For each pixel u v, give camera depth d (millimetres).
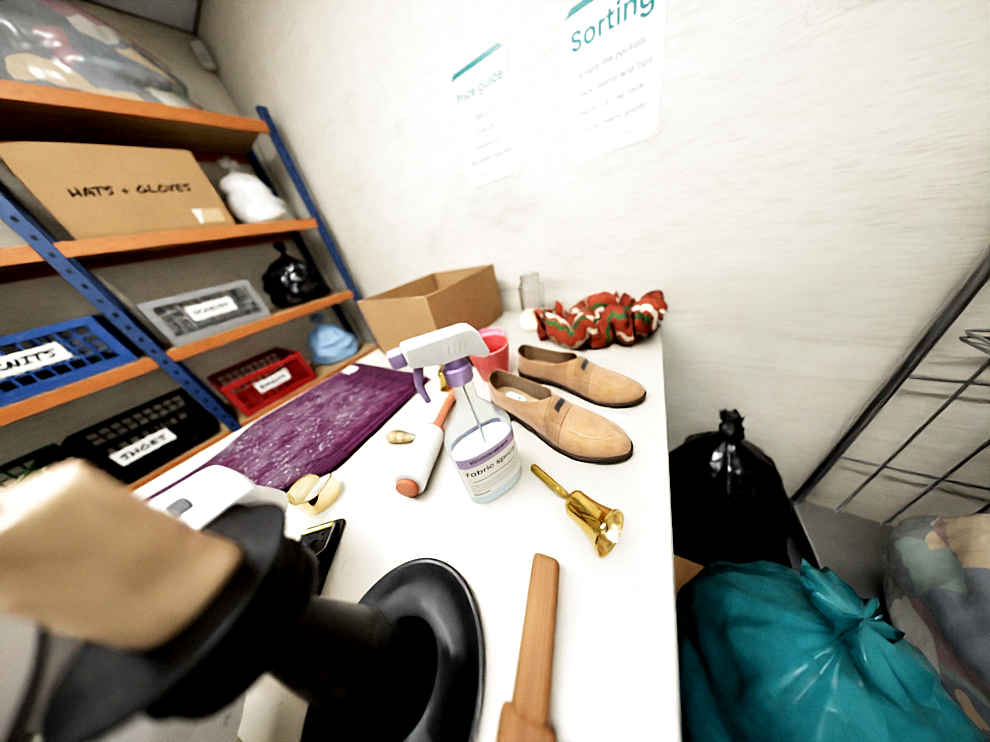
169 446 1069
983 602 376
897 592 512
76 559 67
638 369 501
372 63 792
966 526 442
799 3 379
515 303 1003
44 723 68
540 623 194
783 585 332
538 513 297
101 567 70
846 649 251
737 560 606
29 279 885
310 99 1005
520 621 218
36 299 910
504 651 205
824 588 266
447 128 777
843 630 245
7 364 694
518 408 407
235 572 97
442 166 855
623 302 662
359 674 143
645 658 186
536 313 661
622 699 172
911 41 349
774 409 705
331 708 136
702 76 468
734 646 321
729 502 598
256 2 895
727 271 601
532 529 283
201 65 1187
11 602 59
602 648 195
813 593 261
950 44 335
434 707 185
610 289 774
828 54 389
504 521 297
